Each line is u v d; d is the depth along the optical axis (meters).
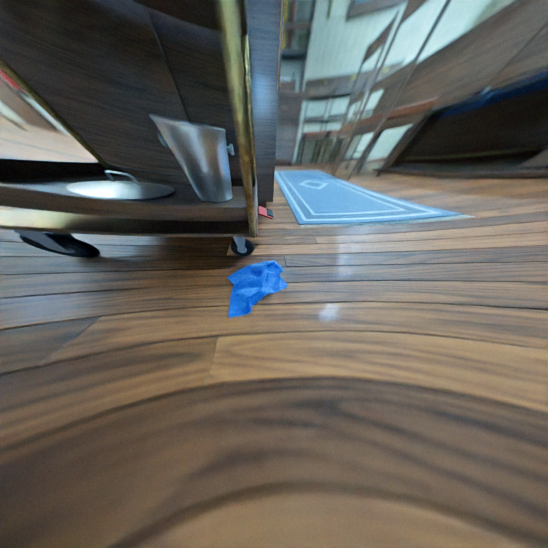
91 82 0.533
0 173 0.422
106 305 0.362
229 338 0.296
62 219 0.411
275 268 0.460
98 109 0.567
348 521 0.189
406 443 0.222
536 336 0.343
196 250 0.544
